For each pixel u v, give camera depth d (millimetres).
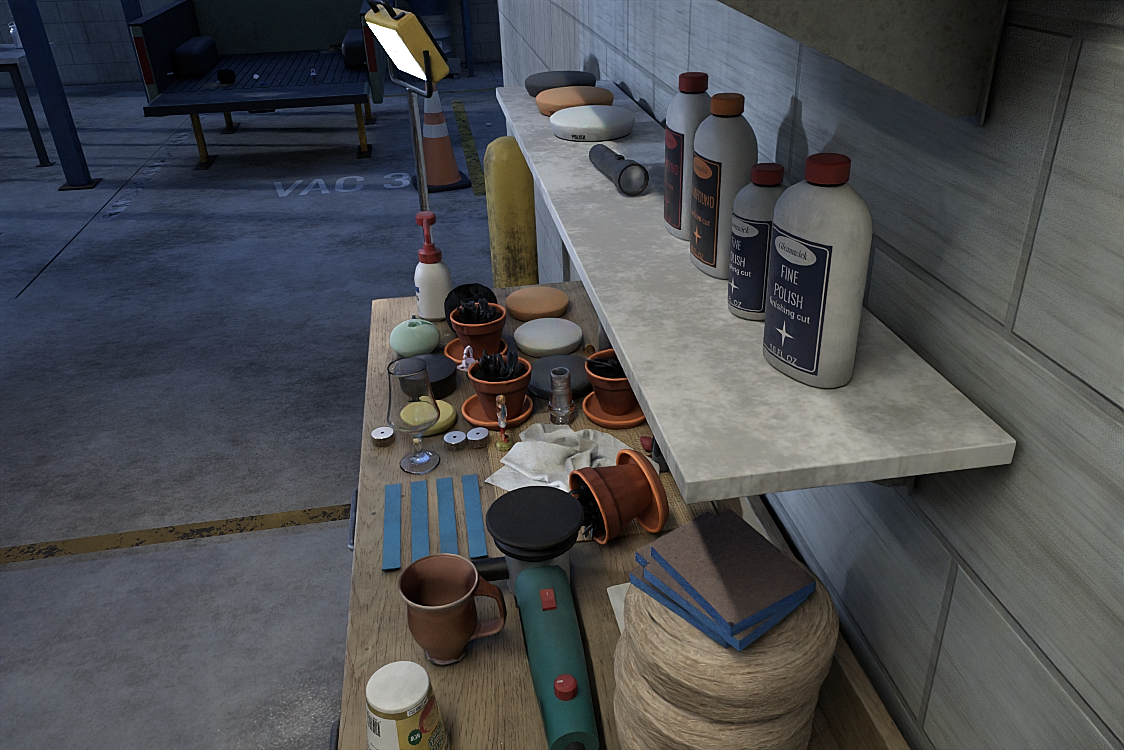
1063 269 572
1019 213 609
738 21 1095
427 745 914
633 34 1630
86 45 9411
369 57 6187
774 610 783
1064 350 579
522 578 1108
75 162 6069
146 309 4282
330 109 8142
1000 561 674
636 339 787
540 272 3609
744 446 632
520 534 1086
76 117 8141
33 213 5665
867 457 615
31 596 2536
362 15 6069
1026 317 613
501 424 1443
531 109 1623
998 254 636
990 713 711
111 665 2295
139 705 2178
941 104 623
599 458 1432
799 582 797
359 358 3752
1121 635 558
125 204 5775
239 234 5195
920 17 592
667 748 839
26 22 5645
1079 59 541
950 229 691
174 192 5982
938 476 747
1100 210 536
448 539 1270
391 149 6806
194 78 6590
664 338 787
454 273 4552
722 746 810
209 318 4166
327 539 2703
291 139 7186
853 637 952
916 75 611
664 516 1201
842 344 677
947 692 773
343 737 982
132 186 6133
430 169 5811
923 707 818
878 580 878
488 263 4658
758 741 811
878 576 877
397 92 8735
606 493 1190
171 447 3193
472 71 9304
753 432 648
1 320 4225
